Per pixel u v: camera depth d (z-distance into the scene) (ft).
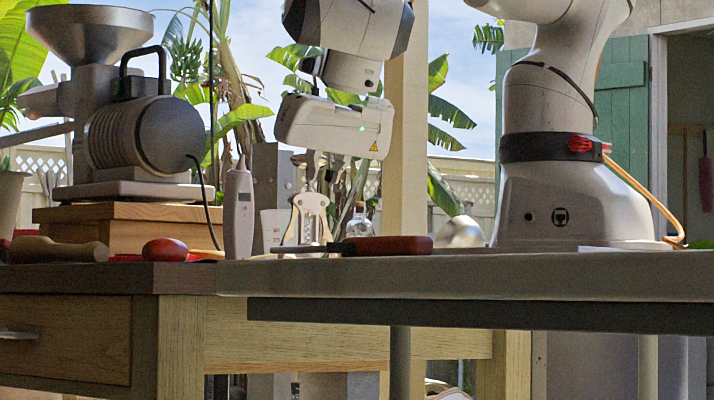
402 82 14.390
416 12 14.506
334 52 7.638
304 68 7.849
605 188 6.154
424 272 5.094
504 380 7.838
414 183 14.414
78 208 9.521
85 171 9.934
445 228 8.072
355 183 38.886
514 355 7.866
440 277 5.029
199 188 9.624
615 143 26.330
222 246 9.675
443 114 39.623
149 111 9.385
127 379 6.869
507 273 4.780
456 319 5.075
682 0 25.617
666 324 4.368
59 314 7.412
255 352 7.089
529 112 6.329
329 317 5.625
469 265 4.921
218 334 6.979
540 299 4.691
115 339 6.968
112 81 9.808
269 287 5.801
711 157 31.722
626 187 6.254
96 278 7.016
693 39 31.544
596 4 6.429
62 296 7.395
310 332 7.269
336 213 39.662
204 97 37.912
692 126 31.338
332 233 38.606
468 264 4.925
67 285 7.237
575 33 6.423
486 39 45.190
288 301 5.833
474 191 48.637
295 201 7.735
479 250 6.086
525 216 6.224
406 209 14.348
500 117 27.903
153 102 9.426
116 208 9.176
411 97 14.433
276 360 7.154
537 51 6.461
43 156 36.713
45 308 7.532
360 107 7.831
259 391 14.507
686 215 30.923
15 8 32.758
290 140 7.561
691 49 31.498
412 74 14.450
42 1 33.037
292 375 34.959
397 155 14.399
